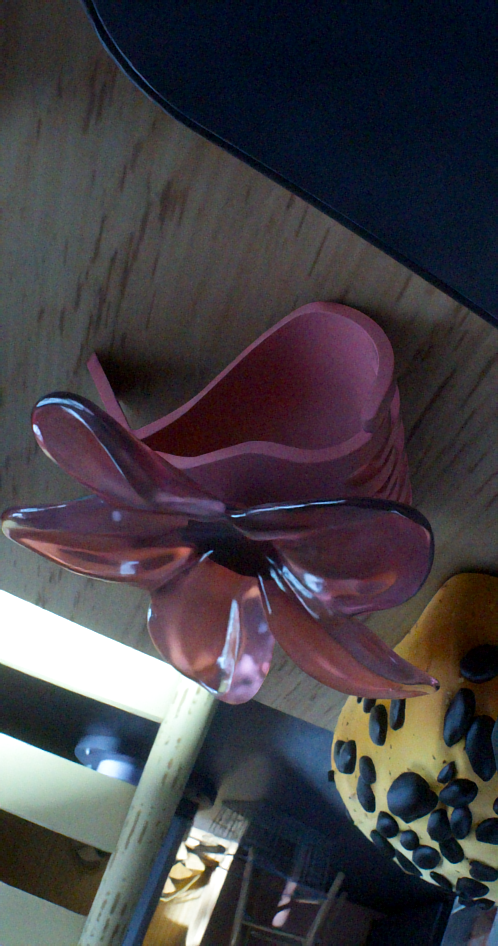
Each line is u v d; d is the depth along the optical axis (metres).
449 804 0.179
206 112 0.080
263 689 0.277
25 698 3.125
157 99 0.081
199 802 3.254
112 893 0.650
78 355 0.179
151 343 0.169
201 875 4.008
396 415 0.143
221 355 0.166
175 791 0.686
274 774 2.878
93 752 3.187
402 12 0.067
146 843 0.666
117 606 0.264
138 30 0.075
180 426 0.157
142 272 0.156
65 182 0.145
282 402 0.163
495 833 0.178
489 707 0.177
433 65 0.070
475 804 0.179
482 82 0.069
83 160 0.140
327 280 0.144
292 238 0.140
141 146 0.134
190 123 0.082
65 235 0.154
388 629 0.224
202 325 0.161
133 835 0.668
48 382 0.189
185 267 0.152
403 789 0.184
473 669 0.177
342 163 0.080
